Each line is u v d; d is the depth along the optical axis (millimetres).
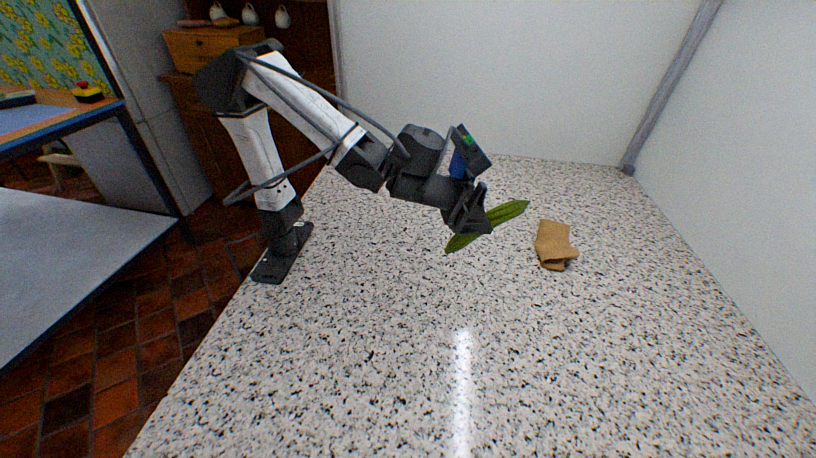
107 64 1285
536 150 1140
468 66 993
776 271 593
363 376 519
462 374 528
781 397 516
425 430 461
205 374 508
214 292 1659
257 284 655
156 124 1762
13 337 1177
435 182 506
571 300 659
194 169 2080
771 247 607
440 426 466
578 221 871
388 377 519
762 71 663
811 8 577
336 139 472
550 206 922
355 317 605
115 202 2082
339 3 924
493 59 971
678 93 909
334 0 902
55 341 1407
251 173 576
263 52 467
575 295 669
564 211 905
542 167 1104
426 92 1062
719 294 687
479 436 458
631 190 1012
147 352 1390
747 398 514
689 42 851
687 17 840
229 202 449
